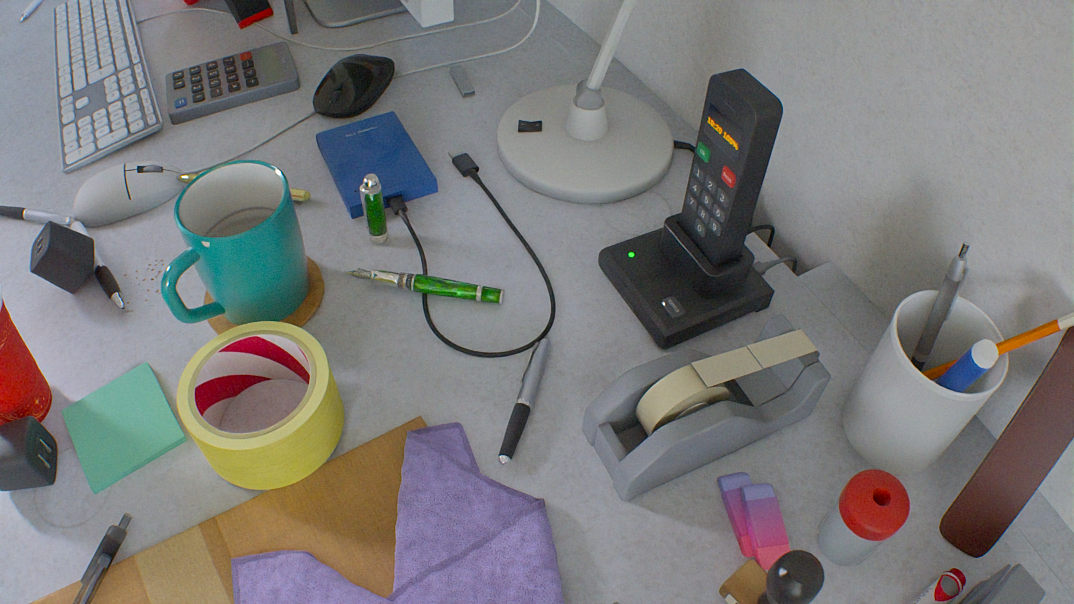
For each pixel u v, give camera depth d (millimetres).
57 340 526
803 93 557
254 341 480
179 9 856
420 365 524
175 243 595
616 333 546
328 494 453
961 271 421
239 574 412
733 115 451
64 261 528
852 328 554
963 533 431
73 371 508
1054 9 338
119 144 668
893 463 462
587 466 476
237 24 831
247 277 490
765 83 593
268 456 428
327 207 625
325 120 704
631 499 462
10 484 428
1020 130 392
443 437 480
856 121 518
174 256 585
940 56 427
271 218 473
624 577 429
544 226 615
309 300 554
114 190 599
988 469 417
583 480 470
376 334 540
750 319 557
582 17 812
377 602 384
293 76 728
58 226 536
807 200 601
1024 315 435
